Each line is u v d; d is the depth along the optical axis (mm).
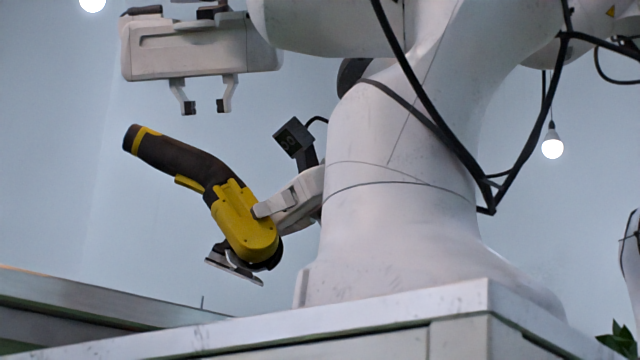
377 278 639
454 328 432
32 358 591
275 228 1262
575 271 10508
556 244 10798
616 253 10205
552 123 8476
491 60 759
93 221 9061
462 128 732
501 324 430
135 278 9198
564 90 11383
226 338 507
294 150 1355
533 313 457
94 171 9265
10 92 11478
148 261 9337
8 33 12137
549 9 773
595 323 10134
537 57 1376
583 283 10388
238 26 1248
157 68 1273
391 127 714
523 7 765
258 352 494
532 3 766
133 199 9402
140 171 9534
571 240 10668
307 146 1341
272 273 10285
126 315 922
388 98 724
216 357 509
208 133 10199
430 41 740
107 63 9786
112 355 552
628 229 1288
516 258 11145
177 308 950
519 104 11829
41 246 9604
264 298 10133
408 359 442
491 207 745
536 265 10909
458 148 703
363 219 688
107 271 9025
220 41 1258
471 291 433
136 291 9170
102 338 922
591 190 10677
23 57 11518
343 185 715
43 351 588
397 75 730
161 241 9488
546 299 625
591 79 11144
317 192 1231
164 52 1270
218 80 10468
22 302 878
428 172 703
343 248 685
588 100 11083
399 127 713
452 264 608
